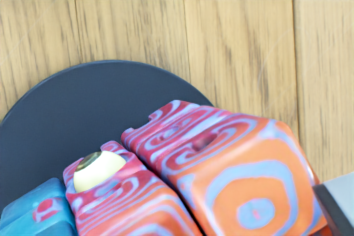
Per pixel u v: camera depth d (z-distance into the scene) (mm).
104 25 191
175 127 107
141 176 89
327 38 191
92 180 100
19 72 194
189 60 193
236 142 77
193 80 194
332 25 191
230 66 193
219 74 194
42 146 188
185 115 109
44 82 184
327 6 190
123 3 190
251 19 190
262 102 196
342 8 190
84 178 102
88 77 184
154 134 110
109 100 185
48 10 190
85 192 99
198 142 89
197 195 76
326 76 194
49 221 100
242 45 192
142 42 192
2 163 189
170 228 77
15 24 191
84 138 188
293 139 75
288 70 194
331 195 67
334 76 194
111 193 95
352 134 197
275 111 196
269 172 75
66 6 190
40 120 187
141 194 81
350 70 193
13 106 186
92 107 186
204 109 105
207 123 96
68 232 89
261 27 191
